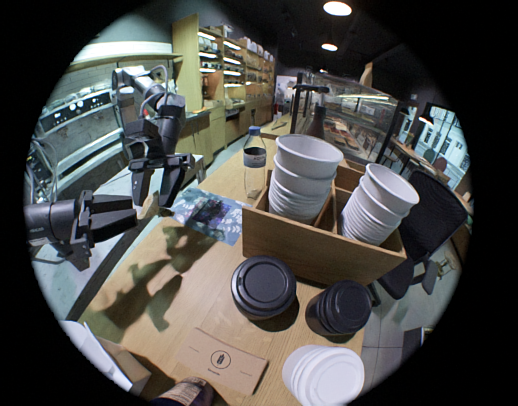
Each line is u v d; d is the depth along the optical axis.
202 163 0.685
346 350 0.106
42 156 0.514
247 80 2.714
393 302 0.788
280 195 0.194
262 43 3.243
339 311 0.140
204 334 0.168
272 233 0.215
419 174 0.567
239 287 0.171
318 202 0.185
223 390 0.114
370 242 0.170
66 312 0.128
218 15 1.478
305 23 1.936
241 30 2.215
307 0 1.039
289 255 0.235
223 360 0.139
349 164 0.776
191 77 1.564
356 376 0.072
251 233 0.237
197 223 0.368
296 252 0.222
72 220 0.110
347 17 1.173
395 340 0.531
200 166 0.670
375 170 0.179
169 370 0.126
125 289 0.220
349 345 0.155
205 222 0.372
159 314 0.200
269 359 0.157
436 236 0.464
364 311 0.136
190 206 0.413
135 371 0.089
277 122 1.173
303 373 0.094
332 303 0.154
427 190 0.535
